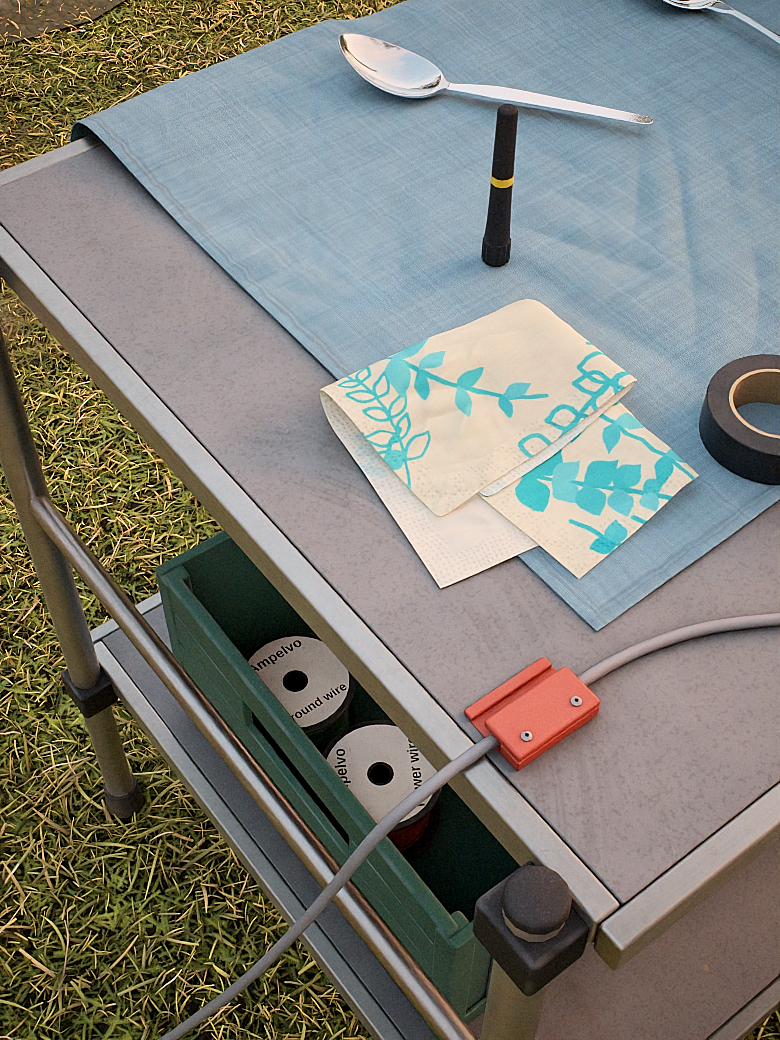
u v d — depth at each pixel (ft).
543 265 2.184
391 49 2.504
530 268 2.179
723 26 2.621
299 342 2.078
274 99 2.441
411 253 2.199
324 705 2.965
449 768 1.611
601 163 2.348
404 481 1.888
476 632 1.748
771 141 2.394
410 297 2.134
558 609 1.772
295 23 6.204
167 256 2.199
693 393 2.009
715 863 1.552
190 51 6.057
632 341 2.076
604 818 1.587
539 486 1.885
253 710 2.673
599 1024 2.744
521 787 1.611
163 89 2.449
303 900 2.902
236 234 2.224
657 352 2.062
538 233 2.233
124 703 3.250
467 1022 2.711
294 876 2.936
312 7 6.282
